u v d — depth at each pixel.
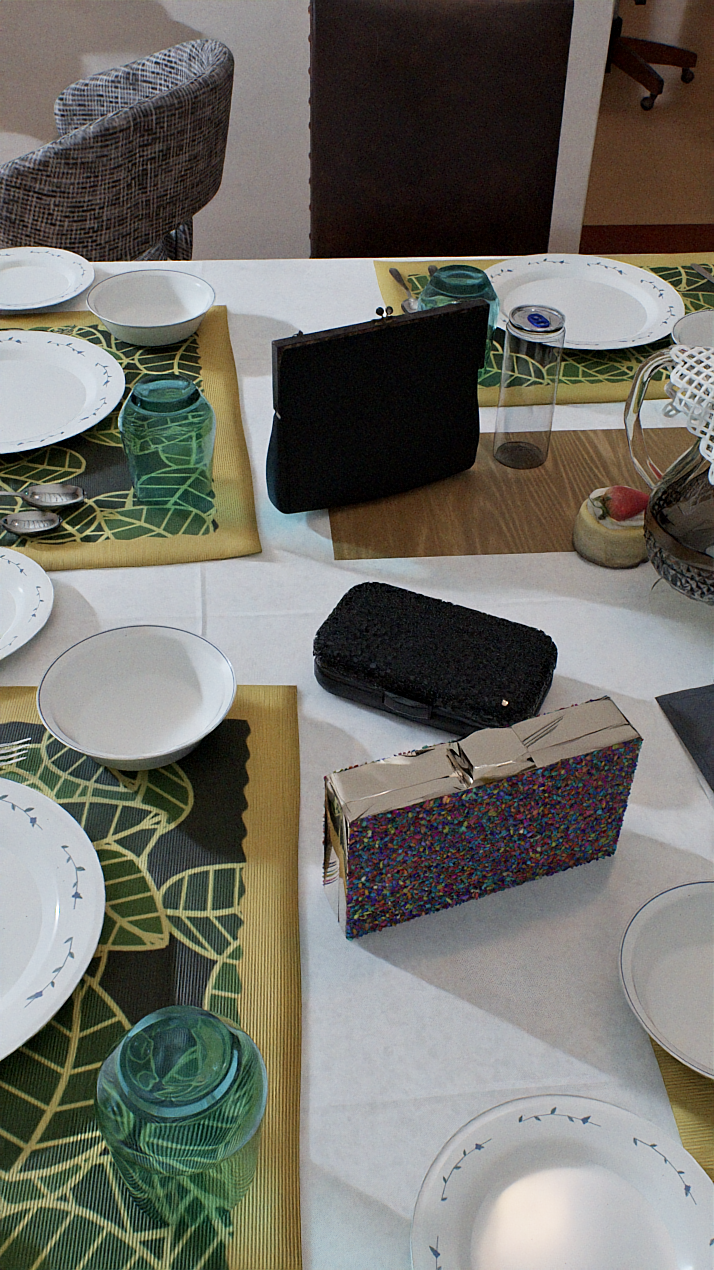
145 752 0.953
